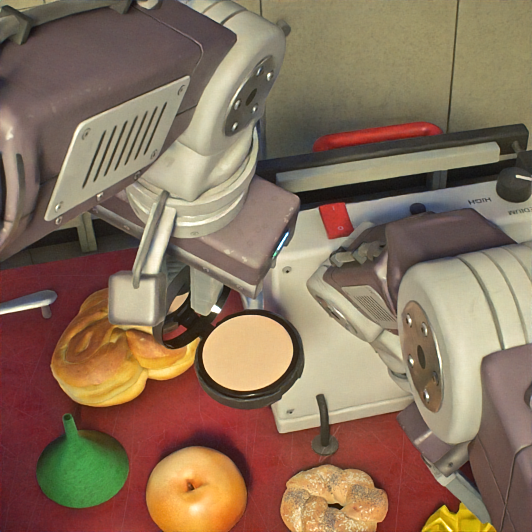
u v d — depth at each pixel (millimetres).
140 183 502
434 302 471
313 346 929
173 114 390
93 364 1017
